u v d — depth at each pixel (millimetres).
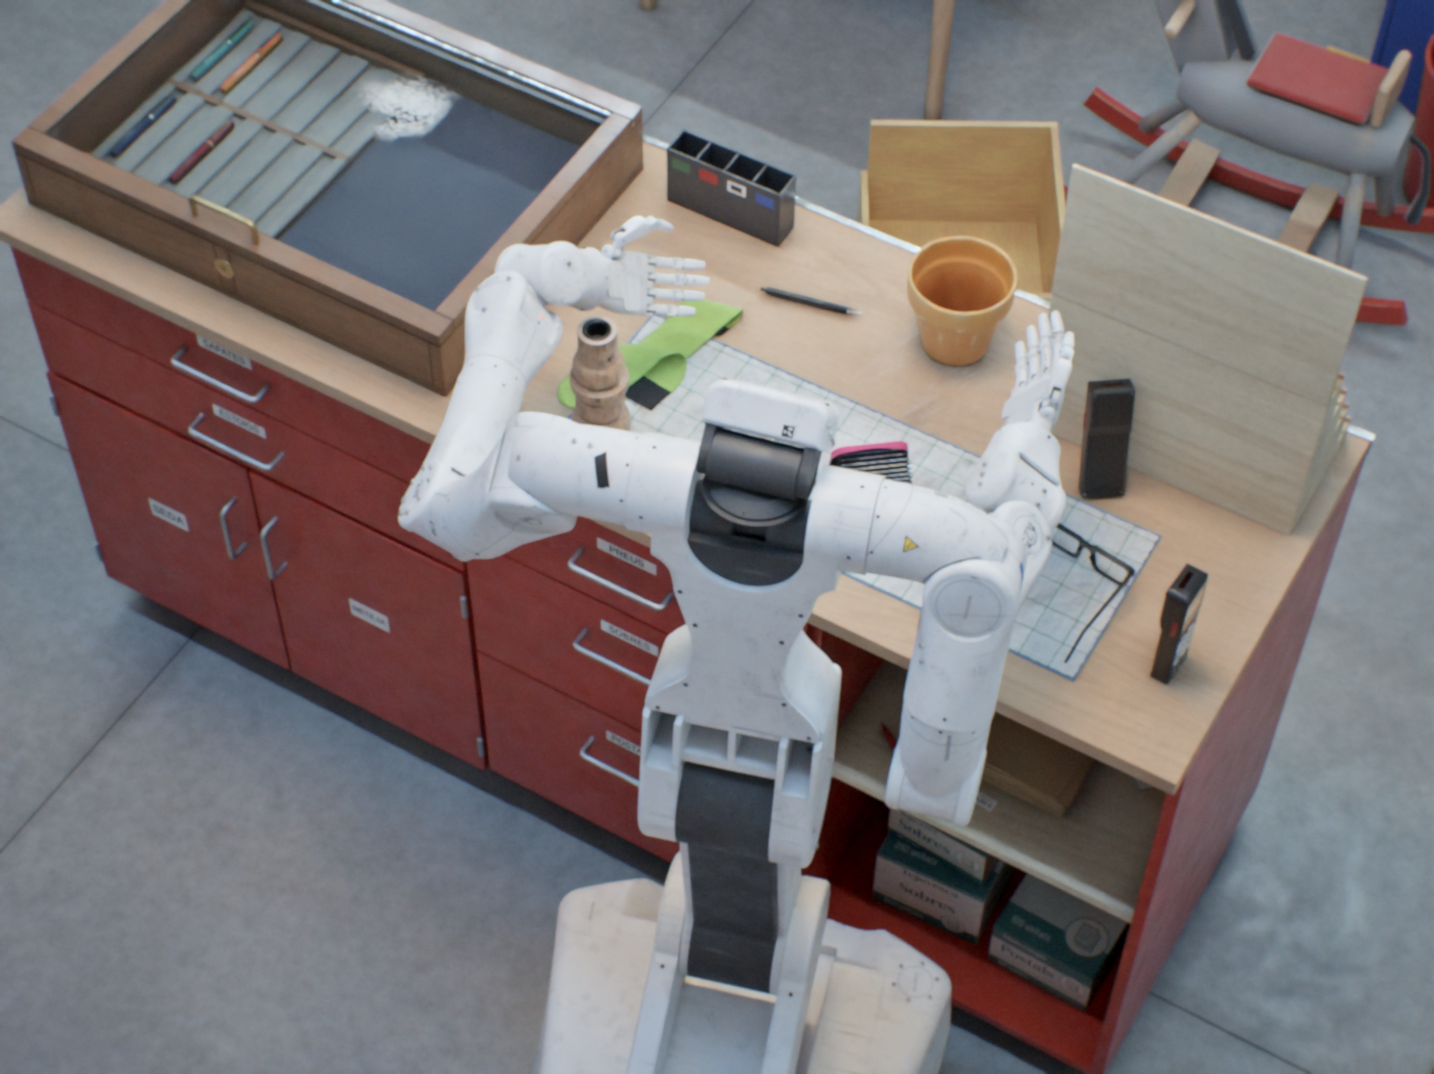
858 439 3274
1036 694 3030
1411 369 4588
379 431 3389
